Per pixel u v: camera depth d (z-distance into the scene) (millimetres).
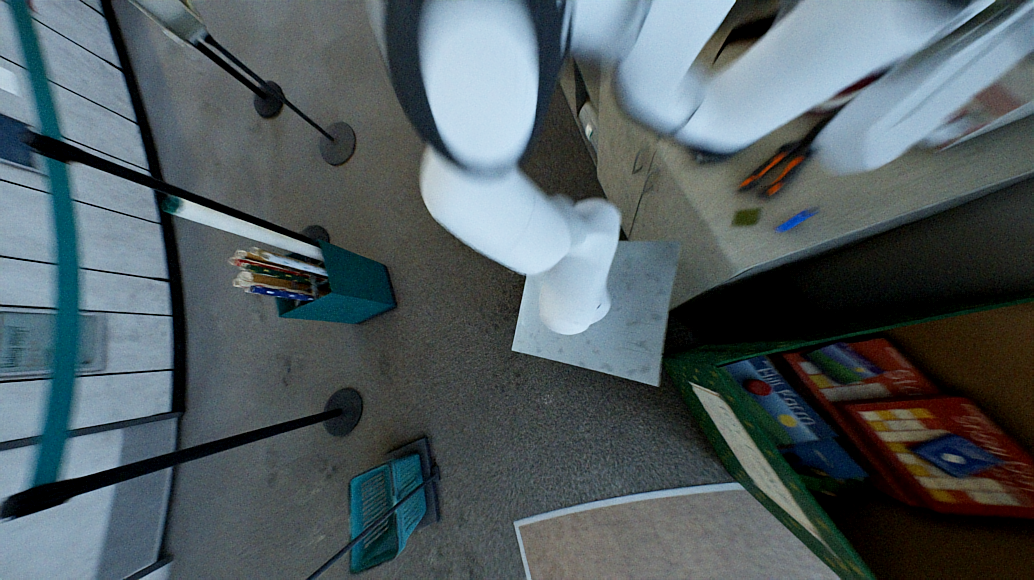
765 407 1020
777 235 687
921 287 930
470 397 1799
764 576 1266
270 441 2279
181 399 2603
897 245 924
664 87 283
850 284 1082
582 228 374
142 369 2497
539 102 174
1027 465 894
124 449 2312
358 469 1988
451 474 1757
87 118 3023
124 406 2376
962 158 636
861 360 1001
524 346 829
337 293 1698
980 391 934
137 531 2255
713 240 735
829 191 677
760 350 821
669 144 799
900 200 645
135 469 1358
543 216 317
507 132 173
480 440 1728
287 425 1781
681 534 1351
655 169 930
